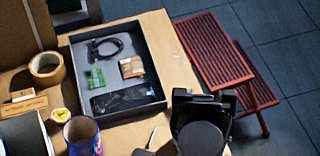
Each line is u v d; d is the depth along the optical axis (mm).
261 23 2573
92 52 1397
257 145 2137
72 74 1374
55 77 1333
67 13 1514
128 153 1199
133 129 1240
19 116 1045
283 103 2254
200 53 1872
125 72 1343
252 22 2584
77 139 1223
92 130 1199
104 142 1226
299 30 2515
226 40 1894
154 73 1340
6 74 1400
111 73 1357
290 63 2391
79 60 1399
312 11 2586
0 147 1016
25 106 1293
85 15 1500
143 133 1230
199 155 613
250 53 2457
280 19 2576
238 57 1836
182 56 1371
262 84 2023
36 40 1362
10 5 1255
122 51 1402
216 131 632
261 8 2639
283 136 2150
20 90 1359
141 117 1260
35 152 1155
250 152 2120
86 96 1317
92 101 1301
